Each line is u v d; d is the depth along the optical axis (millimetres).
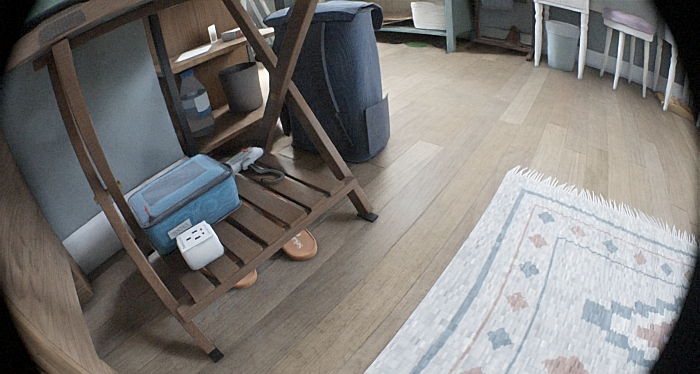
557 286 467
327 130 870
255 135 1101
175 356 449
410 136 965
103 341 458
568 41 1330
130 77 605
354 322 495
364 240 645
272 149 1000
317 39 680
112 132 613
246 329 498
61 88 367
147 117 677
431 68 1516
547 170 749
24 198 383
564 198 645
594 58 1506
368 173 832
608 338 349
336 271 588
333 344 465
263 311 528
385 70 1541
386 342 457
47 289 302
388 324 484
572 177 710
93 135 304
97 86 544
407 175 806
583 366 330
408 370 407
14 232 271
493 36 1953
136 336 477
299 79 825
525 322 429
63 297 353
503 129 947
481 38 2025
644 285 397
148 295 564
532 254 539
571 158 779
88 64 506
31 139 437
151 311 530
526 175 739
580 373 322
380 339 463
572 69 1449
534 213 625
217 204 554
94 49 504
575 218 588
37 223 408
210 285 451
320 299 540
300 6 459
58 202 531
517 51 1788
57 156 506
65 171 533
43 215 476
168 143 747
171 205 499
